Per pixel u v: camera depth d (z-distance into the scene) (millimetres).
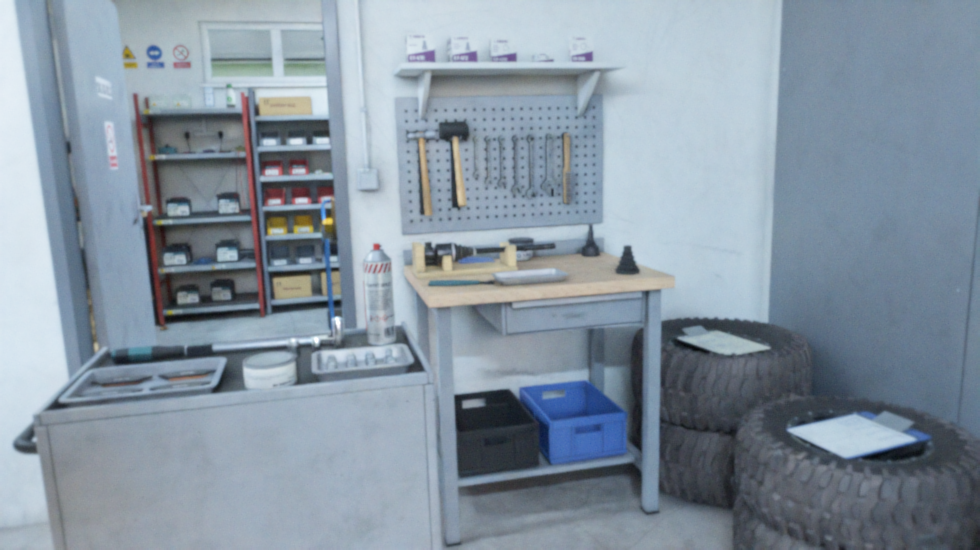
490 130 2782
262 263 6154
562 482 2838
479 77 2752
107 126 3024
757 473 2022
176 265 5678
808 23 2743
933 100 2221
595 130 2884
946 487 1782
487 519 2574
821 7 2669
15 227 2462
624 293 2392
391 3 2629
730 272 3163
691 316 3154
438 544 1445
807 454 1941
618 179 2961
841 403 2329
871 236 2510
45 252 2497
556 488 2790
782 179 2963
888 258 2442
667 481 2691
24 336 2527
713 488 2584
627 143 2943
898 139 2364
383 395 1363
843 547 1878
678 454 2622
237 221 6096
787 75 2885
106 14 3175
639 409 2842
